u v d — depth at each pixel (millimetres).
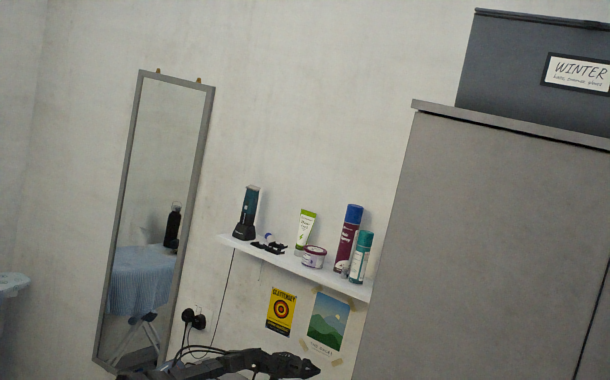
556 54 1126
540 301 1073
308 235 1970
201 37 2274
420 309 1196
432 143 1175
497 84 1185
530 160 1076
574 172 1038
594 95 1097
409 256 1206
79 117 2674
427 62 1793
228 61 2206
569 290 1046
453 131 1151
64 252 2755
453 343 1161
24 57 2757
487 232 1121
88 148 2646
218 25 2227
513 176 1093
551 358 1065
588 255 1029
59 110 2750
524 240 1085
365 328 1264
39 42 2796
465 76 1217
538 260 1073
